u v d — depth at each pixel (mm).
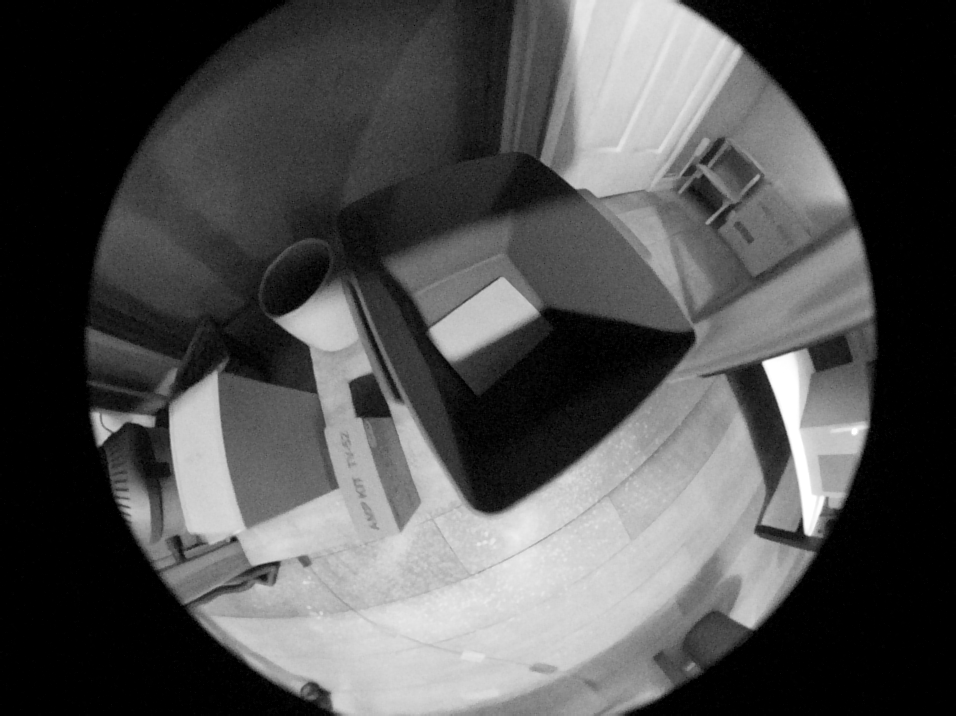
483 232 368
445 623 349
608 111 407
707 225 859
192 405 140
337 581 368
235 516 113
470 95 292
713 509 439
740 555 356
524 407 360
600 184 719
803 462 261
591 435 163
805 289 76
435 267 383
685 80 294
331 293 259
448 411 292
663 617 317
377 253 288
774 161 441
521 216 342
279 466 198
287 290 300
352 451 235
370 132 283
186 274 243
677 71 270
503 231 391
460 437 260
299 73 135
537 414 353
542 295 409
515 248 408
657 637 285
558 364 384
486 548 433
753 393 566
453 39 181
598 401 230
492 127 332
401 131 310
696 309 665
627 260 218
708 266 748
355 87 199
